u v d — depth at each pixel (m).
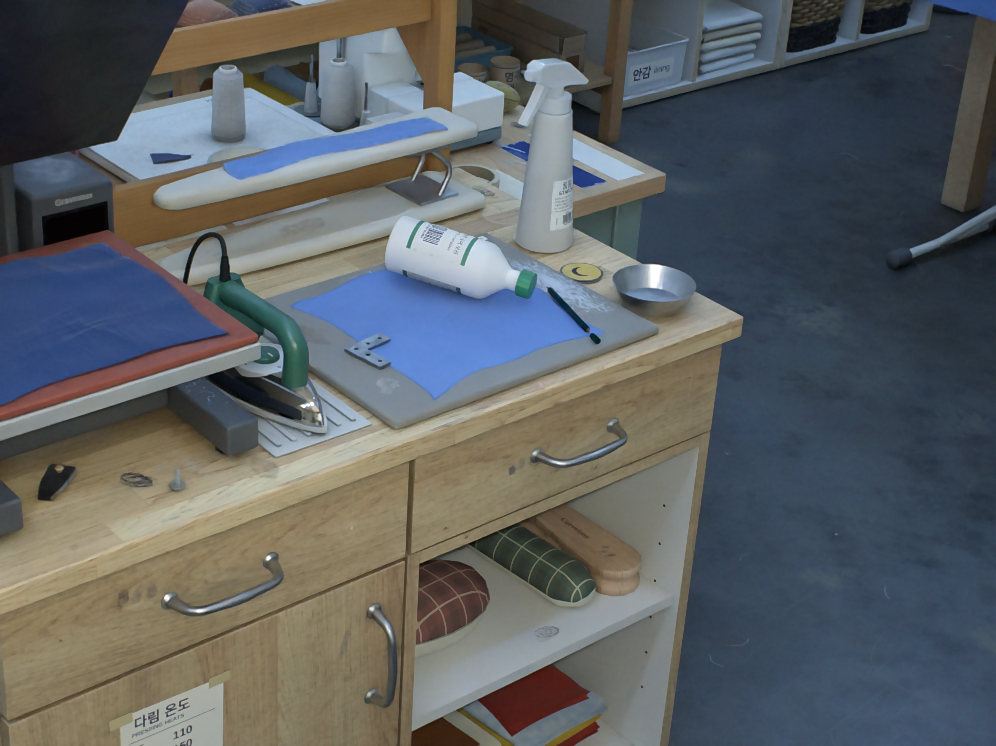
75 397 1.795
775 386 3.985
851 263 4.571
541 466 2.240
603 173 3.061
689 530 2.514
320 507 2.016
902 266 4.572
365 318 2.256
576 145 3.165
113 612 1.880
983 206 4.943
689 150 5.180
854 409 3.915
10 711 1.844
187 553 1.914
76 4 1.740
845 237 4.709
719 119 5.412
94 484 1.919
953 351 4.180
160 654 1.949
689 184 4.960
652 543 2.582
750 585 3.318
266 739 2.117
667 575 2.575
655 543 2.577
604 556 2.576
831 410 3.905
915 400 3.966
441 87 2.679
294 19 2.484
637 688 2.703
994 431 3.866
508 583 2.577
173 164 2.777
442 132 2.512
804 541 3.455
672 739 2.930
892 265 4.550
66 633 1.850
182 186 2.295
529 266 2.420
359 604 2.125
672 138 5.254
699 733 2.947
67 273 2.005
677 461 2.491
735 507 3.546
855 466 3.707
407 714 2.273
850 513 3.551
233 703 2.055
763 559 3.394
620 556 2.578
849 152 5.237
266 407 2.042
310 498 1.972
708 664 3.107
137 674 1.939
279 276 2.378
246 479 1.945
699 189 4.934
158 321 1.926
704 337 2.315
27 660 1.831
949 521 3.546
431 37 2.654
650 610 2.555
